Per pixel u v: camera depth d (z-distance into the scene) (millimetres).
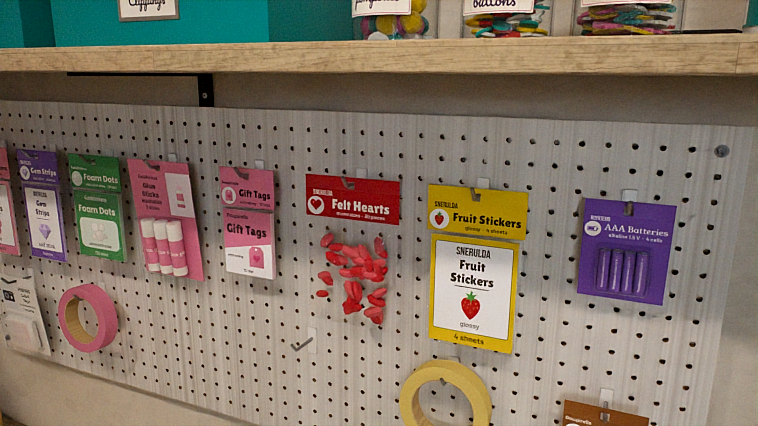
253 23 481
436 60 402
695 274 560
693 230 552
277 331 795
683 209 552
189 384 892
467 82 635
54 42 641
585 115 592
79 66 545
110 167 814
